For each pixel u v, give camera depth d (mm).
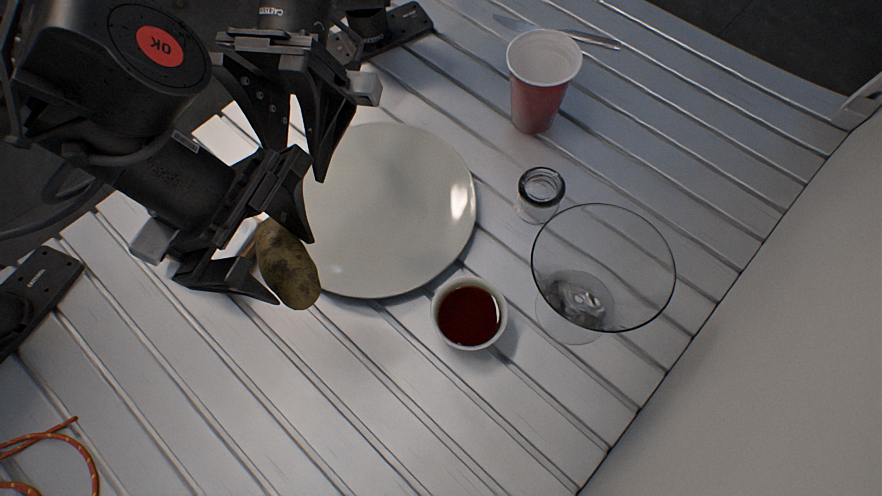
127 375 591
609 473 467
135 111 266
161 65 260
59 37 235
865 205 392
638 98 724
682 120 704
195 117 1673
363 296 593
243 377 595
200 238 323
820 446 209
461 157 697
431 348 586
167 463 547
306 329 603
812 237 445
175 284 637
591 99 727
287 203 402
